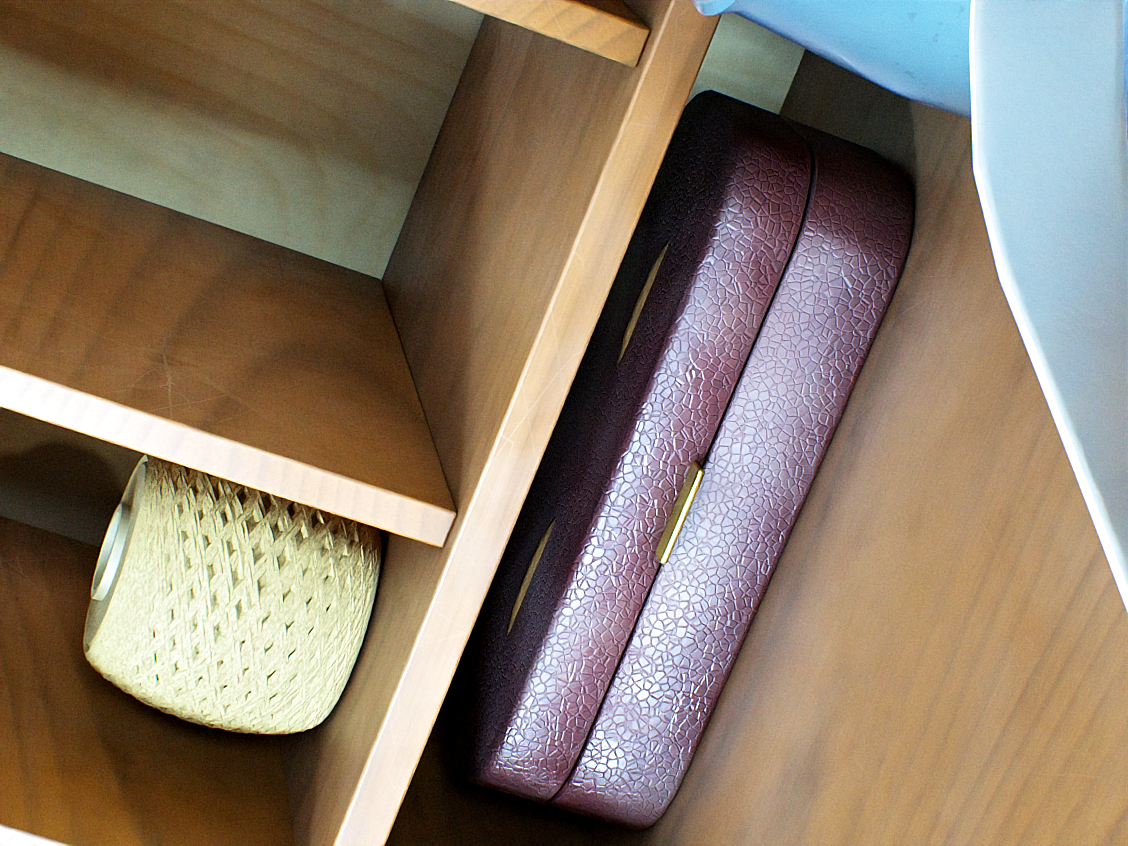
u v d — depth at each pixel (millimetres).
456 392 581
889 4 438
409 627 556
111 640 579
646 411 585
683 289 581
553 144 569
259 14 676
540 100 593
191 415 539
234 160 686
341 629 582
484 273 592
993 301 534
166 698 586
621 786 613
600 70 550
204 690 581
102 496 709
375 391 604
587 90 556
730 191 574
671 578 598
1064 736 449
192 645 574
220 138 684
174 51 675
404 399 607
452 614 547
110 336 567
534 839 645
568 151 554
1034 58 128
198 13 673
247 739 636
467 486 546
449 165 665
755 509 596
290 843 593
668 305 587
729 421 588
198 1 672
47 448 703
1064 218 121
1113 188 125
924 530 532
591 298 531
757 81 699
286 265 678
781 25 452
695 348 582
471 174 637
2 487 704
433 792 648
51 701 613
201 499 578
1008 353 520
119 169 683
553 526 618
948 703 497
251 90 681
